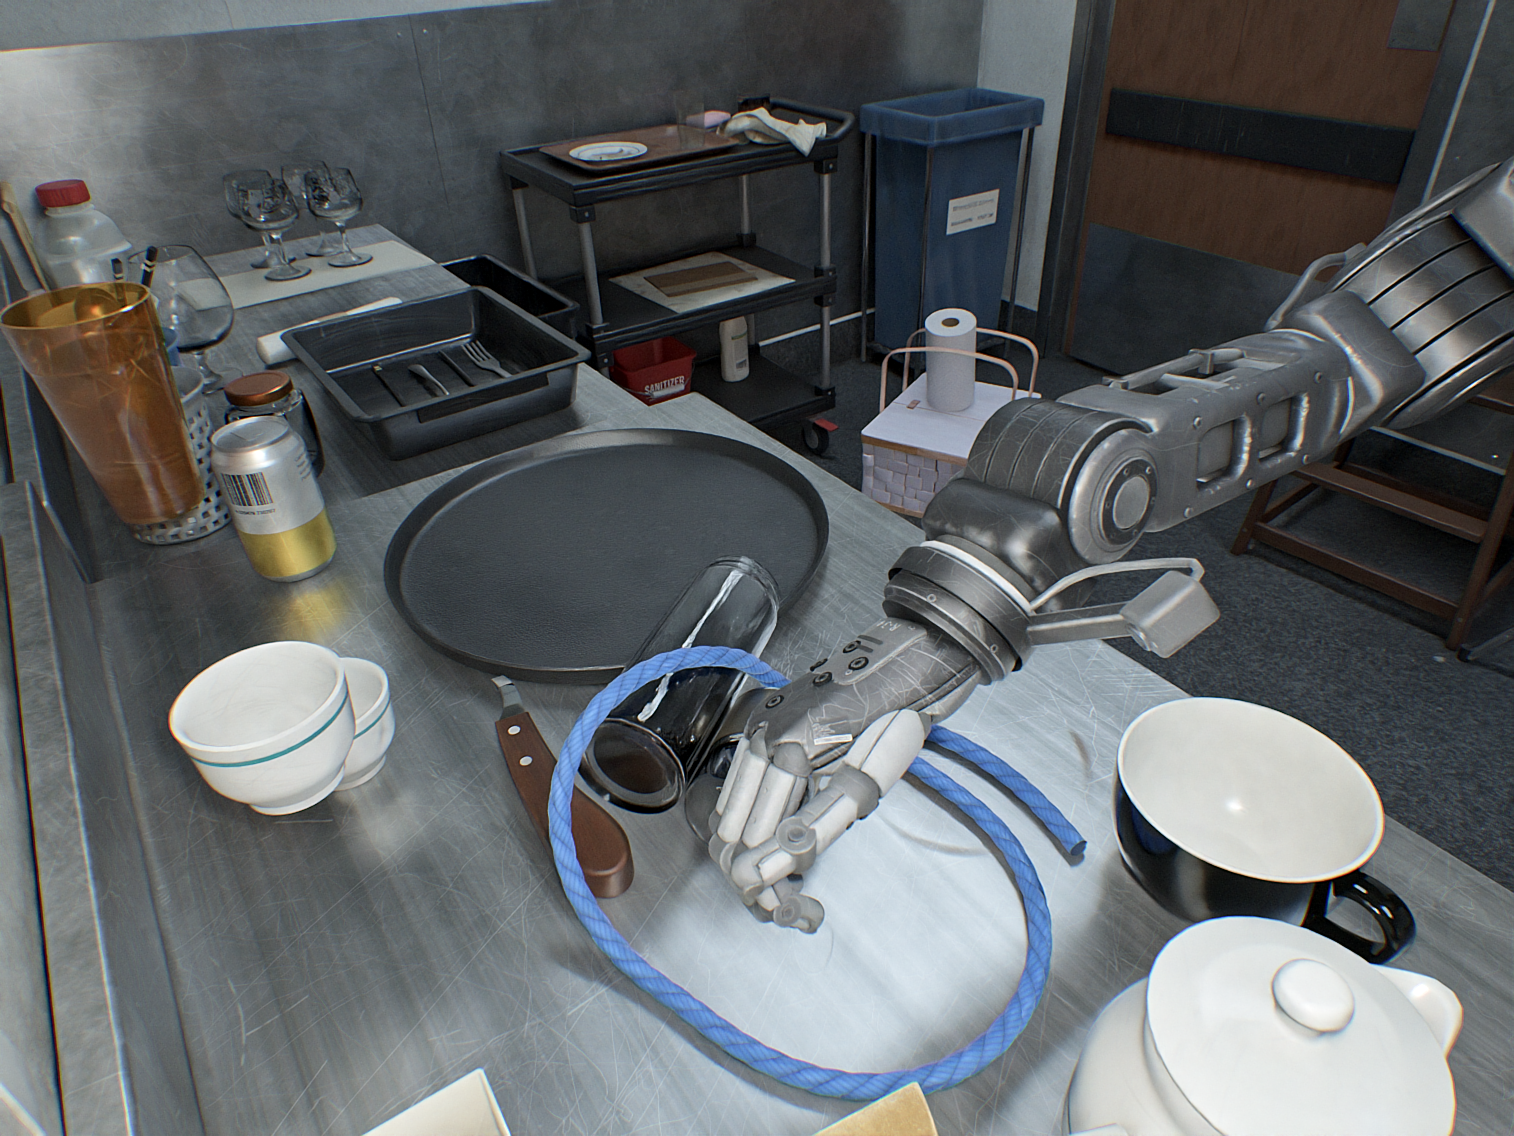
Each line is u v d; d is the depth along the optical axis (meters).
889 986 0.481
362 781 0.603
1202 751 0.547
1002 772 0.580
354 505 0.886
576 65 2.401
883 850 0.549
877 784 0.352
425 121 2.261
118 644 0.729
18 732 0.558
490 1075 0.451
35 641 0.571
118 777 0.582
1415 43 2.187
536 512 0.855
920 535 0.812
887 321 3.202
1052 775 0.590
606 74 2.454
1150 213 2.864
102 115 1.920
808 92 2.811
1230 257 2.712
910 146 2.832
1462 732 1.833
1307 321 0.487
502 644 0.705
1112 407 0.412
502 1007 0.479
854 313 3.290
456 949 0.506
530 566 0.786
